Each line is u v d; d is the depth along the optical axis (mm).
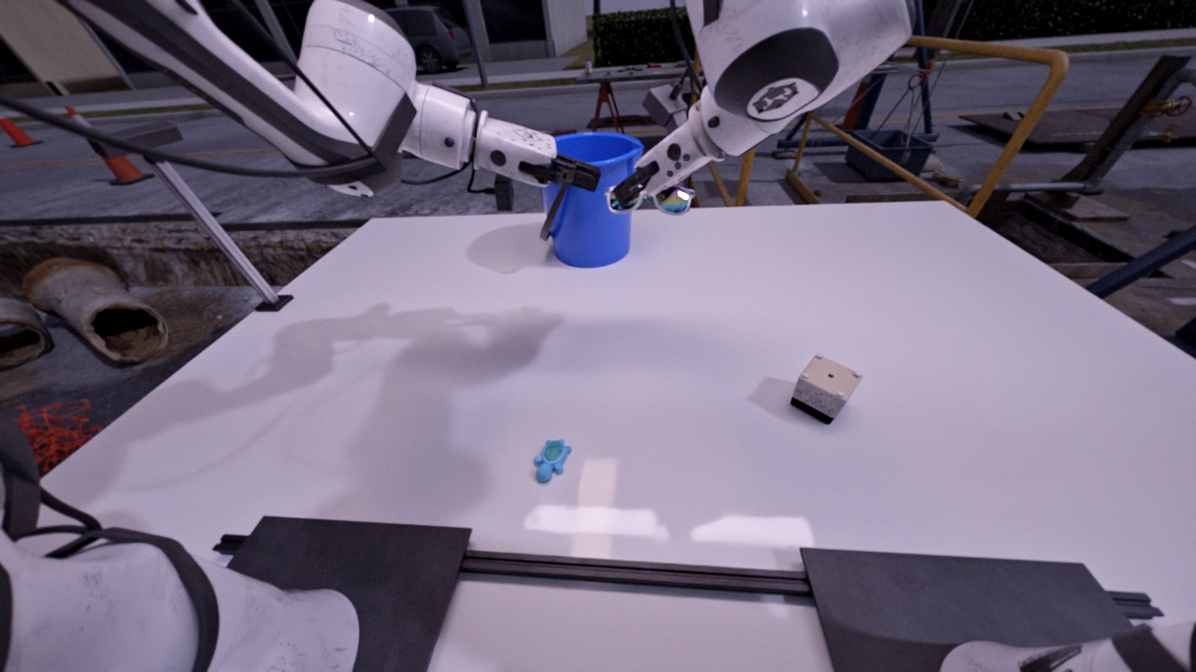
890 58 3390
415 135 447
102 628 198
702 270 910
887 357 657
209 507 526
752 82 283
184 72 249
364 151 351
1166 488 462
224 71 252
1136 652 206
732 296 822
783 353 680
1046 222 2716
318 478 549
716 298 820
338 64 333
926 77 2927
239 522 506
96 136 164
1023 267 833
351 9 332
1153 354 623
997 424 544
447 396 655
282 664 301
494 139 460
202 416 656
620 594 416
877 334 702
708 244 1006
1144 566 403
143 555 233
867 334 704
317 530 466
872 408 579
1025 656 283
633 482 513
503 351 734
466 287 921
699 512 477
